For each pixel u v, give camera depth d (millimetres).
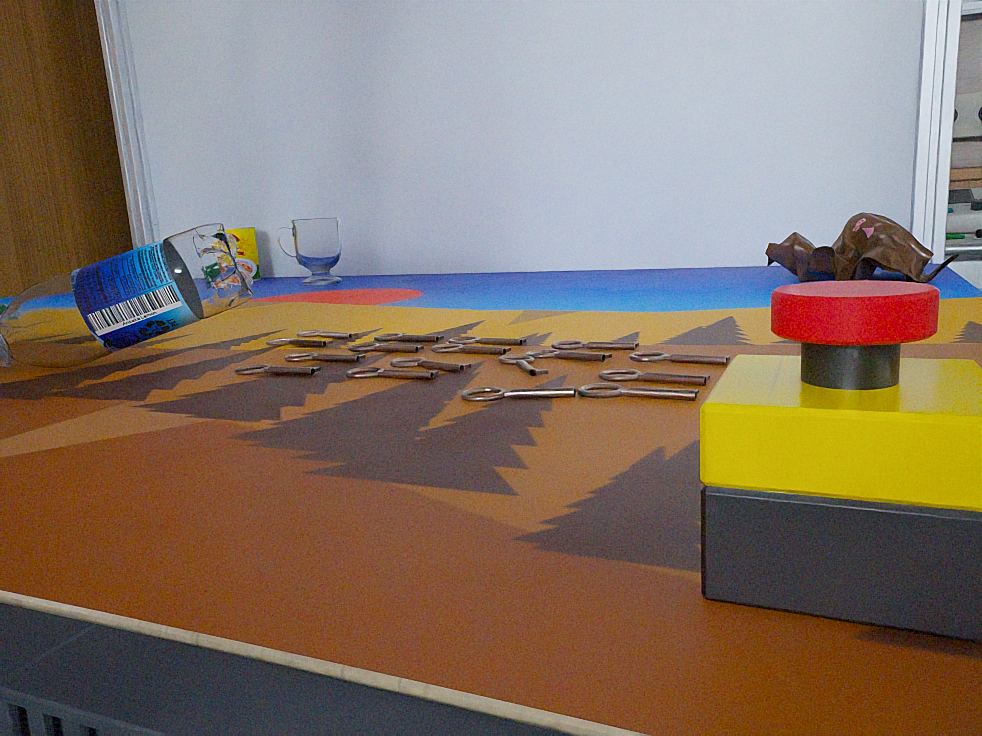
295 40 1417
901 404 183
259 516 281
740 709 160
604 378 459
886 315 186
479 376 499
